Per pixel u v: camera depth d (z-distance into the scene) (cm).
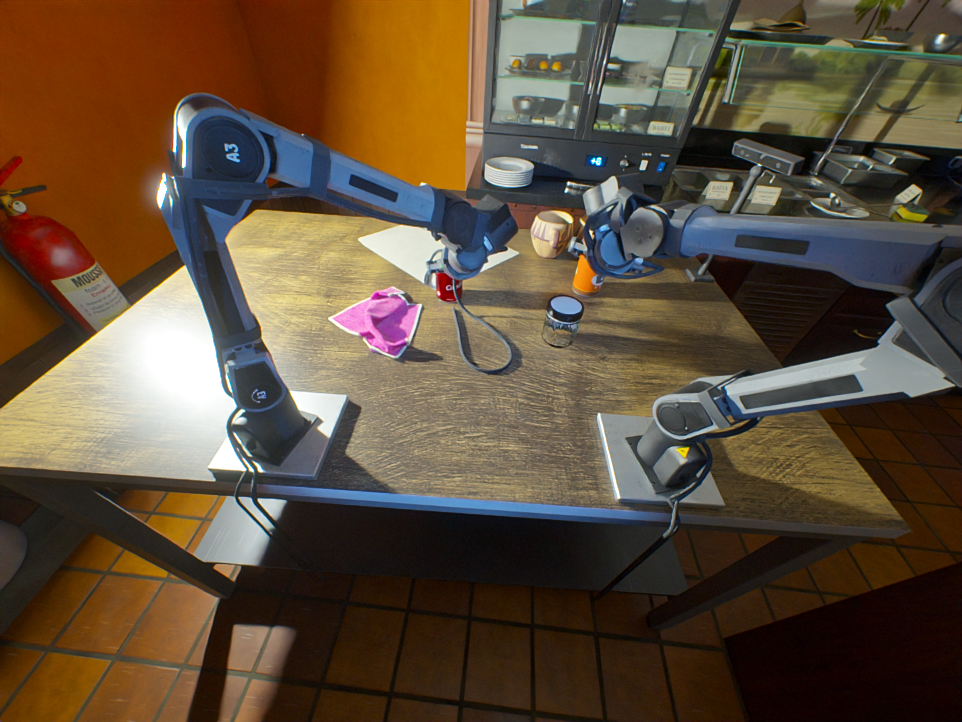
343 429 60.3
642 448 56.5
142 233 134.7
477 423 62.6
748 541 136.6
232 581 114.1
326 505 114.5
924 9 149.0
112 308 111.3
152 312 79.6
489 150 144.5
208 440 57.5
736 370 75.9
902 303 26.2
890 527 53.0
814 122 178.3
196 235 32.3
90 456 54.5
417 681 103.2
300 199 229.8
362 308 84.2
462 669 105.7
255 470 51.2
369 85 184.8
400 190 43.5
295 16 168.9
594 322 85.5
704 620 117.7
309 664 104.7
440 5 161.7
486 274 98.7
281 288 88.8
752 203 141.1
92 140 115.7
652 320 87.3
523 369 72.8
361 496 53.9
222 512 111.2
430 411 63.9
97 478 54.1
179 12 140.2
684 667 108.7
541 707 100.8
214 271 37.1
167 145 140.9
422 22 166.2
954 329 24.5
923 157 170.7
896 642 68.5
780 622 94.2
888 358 28.4
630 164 143.3
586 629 114.3
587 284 90.8
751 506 54.3
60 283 99.9
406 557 104.8
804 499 55.5
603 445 60.4
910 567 133.1
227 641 107.4
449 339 78.3
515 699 101.7
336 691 100.9
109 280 110.8
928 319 25.4
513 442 60.2
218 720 95.7
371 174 40.6
